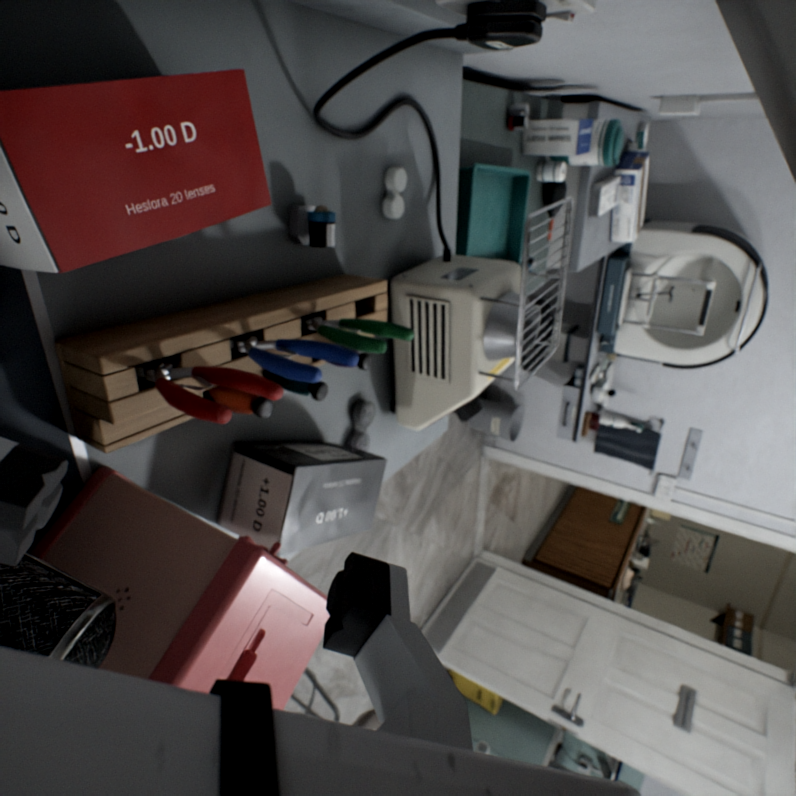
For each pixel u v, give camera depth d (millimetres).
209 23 402
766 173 2314
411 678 112
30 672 71
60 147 263
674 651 3261
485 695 4000
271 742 77
